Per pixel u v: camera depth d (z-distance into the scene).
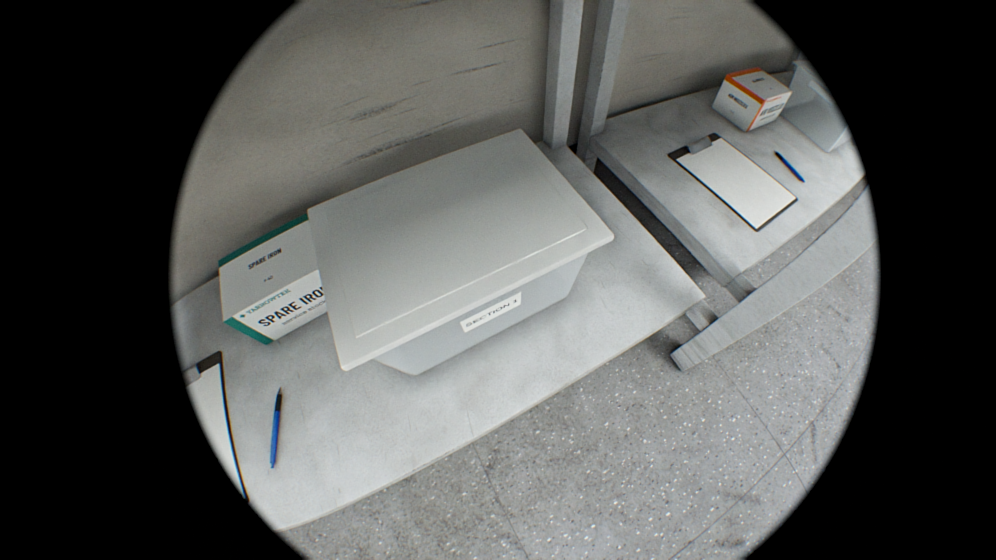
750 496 0.591
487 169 0.504
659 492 0.609
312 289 0.537
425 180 0.492
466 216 0.454
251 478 0.440
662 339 0.781
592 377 0.735
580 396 0.713
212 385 0.514
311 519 0.426
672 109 0.957
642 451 0.652
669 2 0.729
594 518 0.588
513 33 0.631
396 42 0.536
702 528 0.567
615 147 0.851
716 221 0.719
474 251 0.423
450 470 0.635
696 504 0.593
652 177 0.792
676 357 0.728
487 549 0.560
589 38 0.724
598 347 0.568
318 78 0.513
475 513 0.594
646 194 0.780
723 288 0.854
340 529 0.565
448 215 0.455
